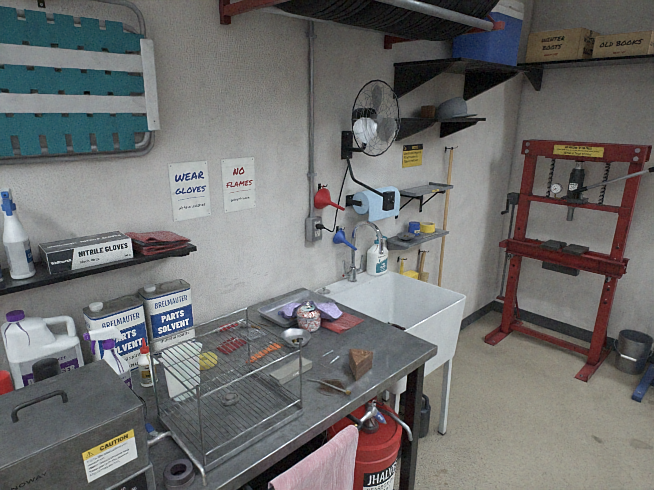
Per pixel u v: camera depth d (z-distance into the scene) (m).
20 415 0.889
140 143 1.461
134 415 0.916
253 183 1.860
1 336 1.341
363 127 1.993
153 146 1.516
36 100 1.226
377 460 1.652
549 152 3.001
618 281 3.226
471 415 2.627
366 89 2.215
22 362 1.257
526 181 3.206
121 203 1.501
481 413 2.645
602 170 3.153
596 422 2.574
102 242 1.340
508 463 2.271
